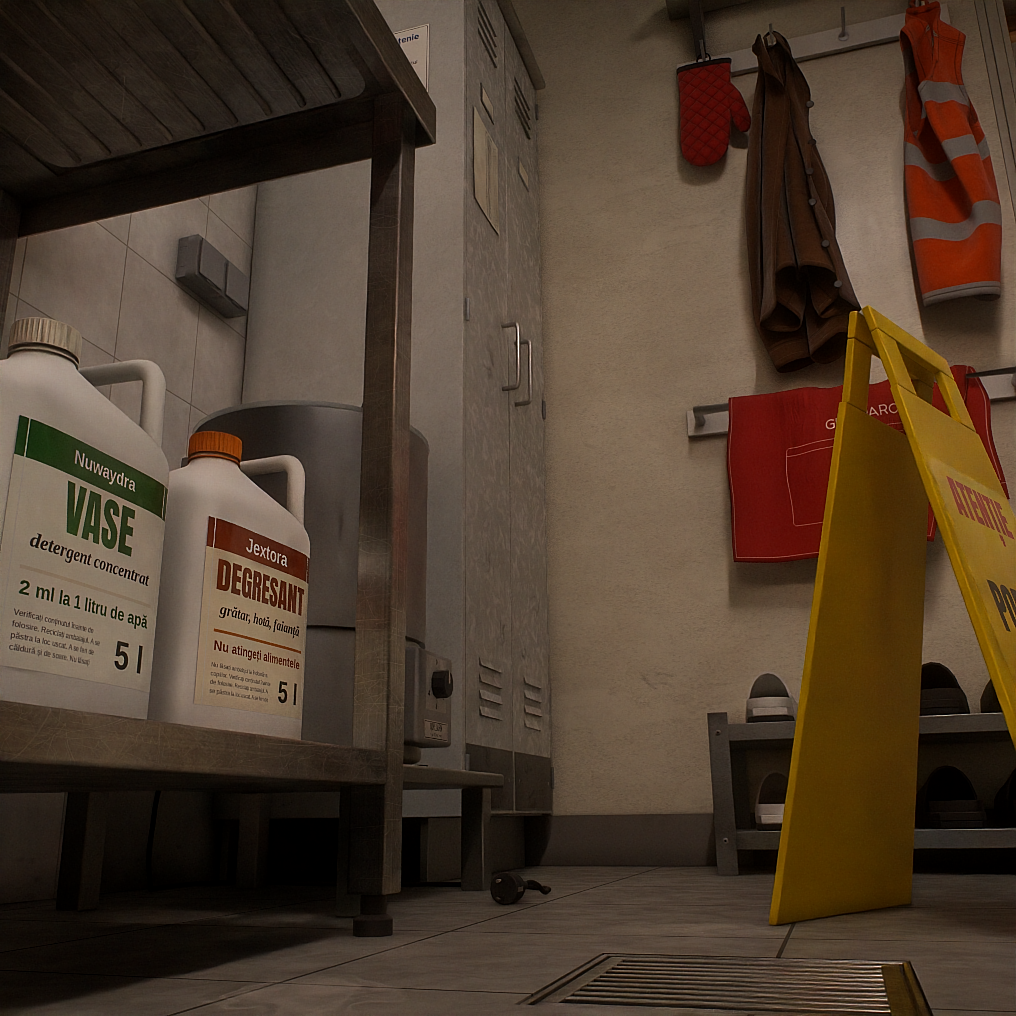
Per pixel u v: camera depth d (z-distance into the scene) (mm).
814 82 2357
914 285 2147
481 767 1648
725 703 2030
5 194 1293
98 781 760
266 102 1143
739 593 2082
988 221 1965
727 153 2377
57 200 1314
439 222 1870
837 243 2078
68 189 1308
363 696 934
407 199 1101
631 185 2434
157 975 669
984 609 871
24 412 616
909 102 2203
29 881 1294
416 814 1569
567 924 952
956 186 2085
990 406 2029
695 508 2162
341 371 1845
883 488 1063
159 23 1026
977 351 2067
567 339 2372
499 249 2067
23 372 627
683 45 2500
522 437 2090
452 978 644
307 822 1916
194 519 816
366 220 1925
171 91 1121
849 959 702
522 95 2382
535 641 2029
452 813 1552
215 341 1837
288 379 1878
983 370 2053
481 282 1923
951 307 2109
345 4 1009
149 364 766
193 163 1258
